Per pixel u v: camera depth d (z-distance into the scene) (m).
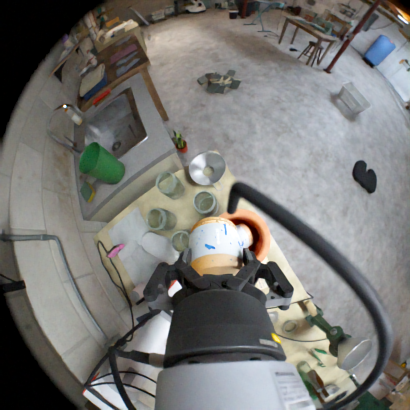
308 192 1.633
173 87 1.524
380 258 1.736
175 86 1.530
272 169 1.596
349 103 1.937
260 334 0.067
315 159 1.689
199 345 0.053
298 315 0.618
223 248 0.208
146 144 0.568
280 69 1.799
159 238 0.560
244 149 1.573
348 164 1.767
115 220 0.538
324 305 1.551
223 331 0.062
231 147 1.555
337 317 1.564
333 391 0.548
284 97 1.729
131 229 0.549
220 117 1.571
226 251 0.207
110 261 0.516
